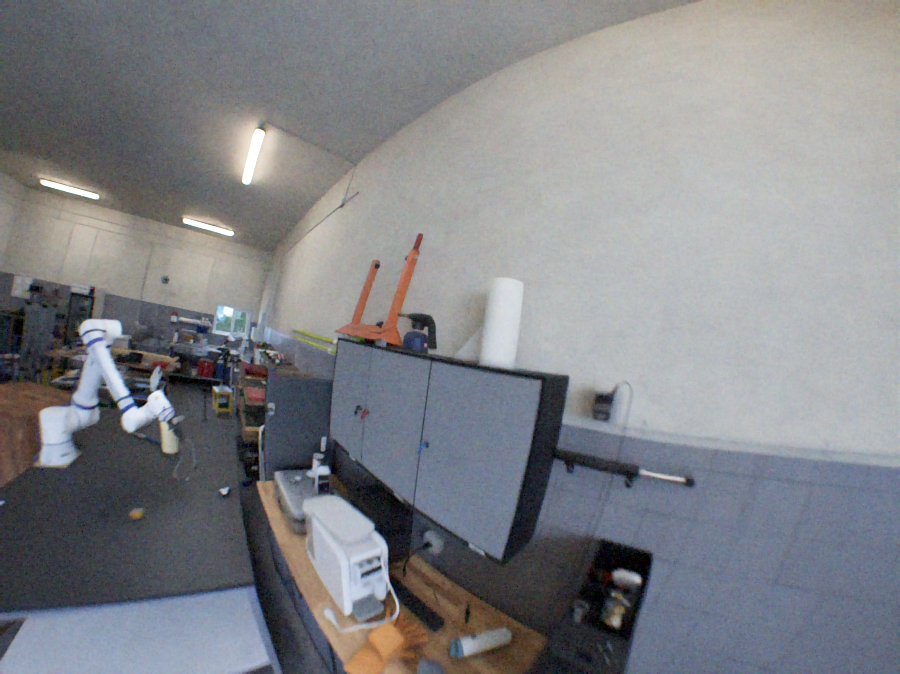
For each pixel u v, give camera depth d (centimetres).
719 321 48.9
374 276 155.2
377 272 162.7
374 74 130.1
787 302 35.1
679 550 40.5
